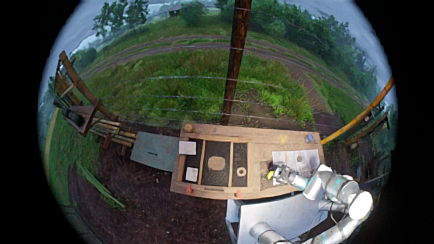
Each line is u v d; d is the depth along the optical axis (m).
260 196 0.612
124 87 2.346
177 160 0.738
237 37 0.468
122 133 1.209
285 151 0.791
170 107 1.928
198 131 0.870
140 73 2.441
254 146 0.819
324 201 0.417
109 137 0.877
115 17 3.997
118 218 0.705
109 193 0.875
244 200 1.010
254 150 0.801
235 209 1.021
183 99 2.049
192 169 0.664
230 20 5.941
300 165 0.717
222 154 0.749
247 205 0.553
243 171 0.684
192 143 0.740
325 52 5.247
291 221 0.430
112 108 1.929
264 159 0.762
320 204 0.433
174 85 2.151
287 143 0.832
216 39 4.271
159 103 2.010
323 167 0.339
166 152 1.102
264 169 0.721
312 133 0.888
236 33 0.449
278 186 0.643
